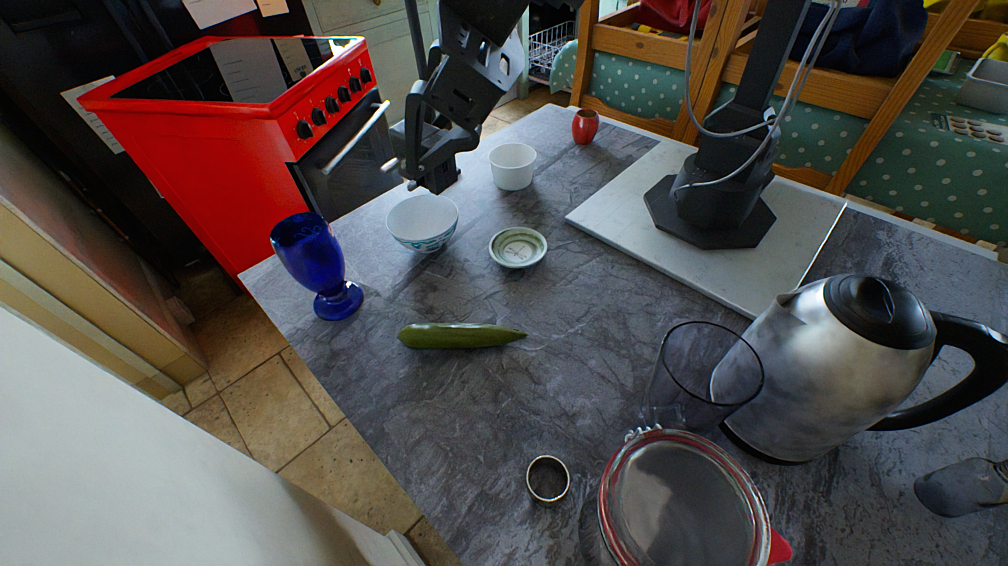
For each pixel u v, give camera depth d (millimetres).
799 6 424
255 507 356
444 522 392
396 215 658
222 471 347
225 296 1630
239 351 1439
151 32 1206
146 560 192
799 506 384
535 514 392
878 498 384
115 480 212
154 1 1175
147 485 235
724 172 604
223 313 1567
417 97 236
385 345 539
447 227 672
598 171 799
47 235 908
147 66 1104
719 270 584
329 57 1077
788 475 403
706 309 552
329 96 1060
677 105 1130
